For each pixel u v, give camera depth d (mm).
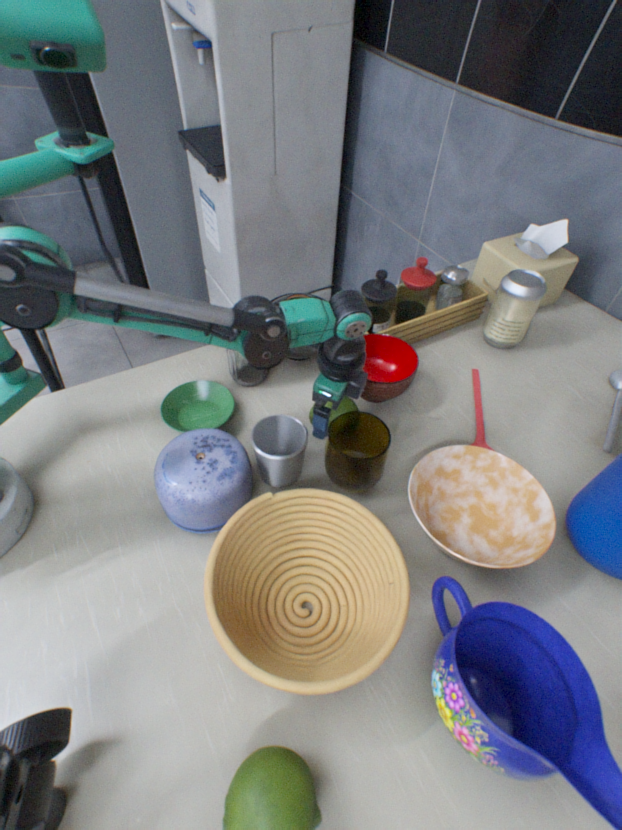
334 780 429
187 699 463
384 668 483
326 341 541
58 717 396
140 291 371
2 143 1916
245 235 1359
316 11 1109
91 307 394
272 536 528
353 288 1618
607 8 798
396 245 1343
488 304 902
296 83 1170
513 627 435
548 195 915
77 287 351
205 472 535
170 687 470
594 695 370
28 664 485
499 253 855
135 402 717
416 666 486
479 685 475
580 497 537
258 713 457
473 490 607
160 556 556
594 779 349
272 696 466
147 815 418
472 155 1030
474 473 601
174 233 1692
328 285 1641
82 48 463
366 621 484
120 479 625
